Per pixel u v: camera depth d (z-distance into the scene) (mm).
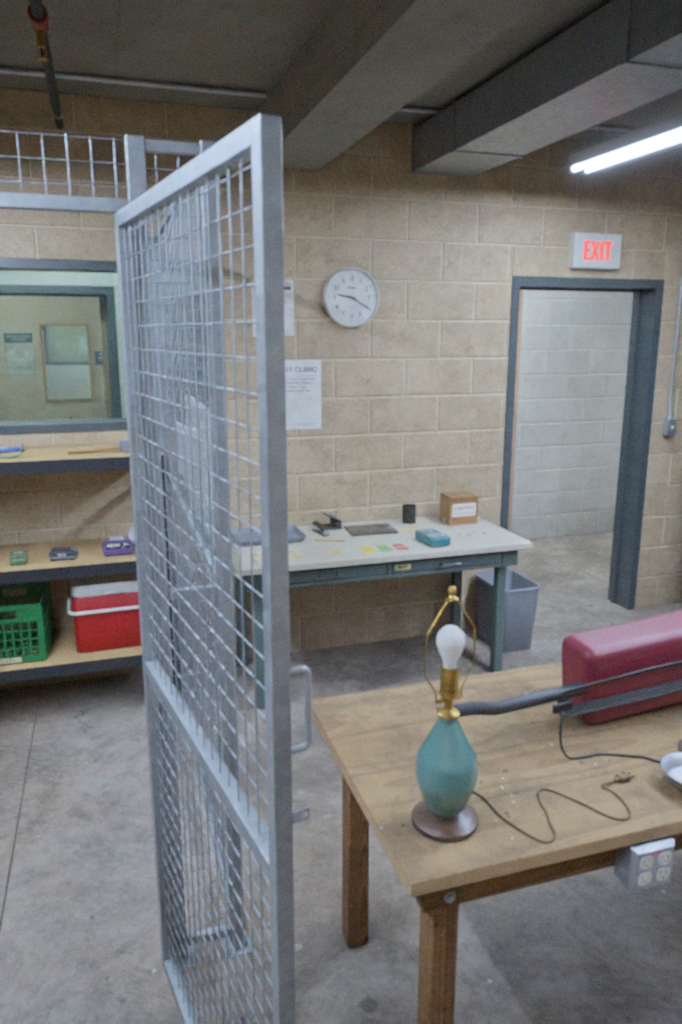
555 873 1581
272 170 928
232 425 3873
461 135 3325
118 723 3478
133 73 3077
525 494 6475
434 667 4064
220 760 1408
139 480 1785
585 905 2374
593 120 2921
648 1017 1986
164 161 3512
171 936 2018
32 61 2942
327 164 3739
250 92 3275
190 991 2063
